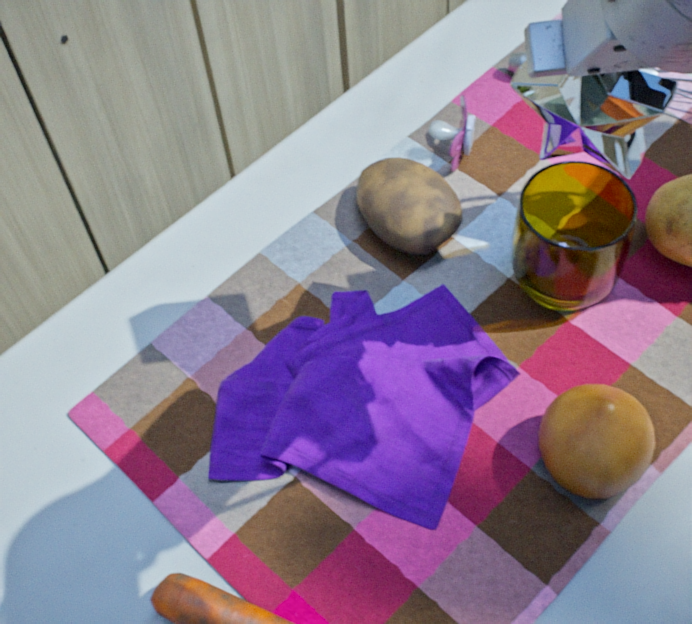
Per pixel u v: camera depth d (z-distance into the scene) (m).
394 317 0.699
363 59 0.944
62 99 0.700
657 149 0.777
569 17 0.464
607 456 0.577
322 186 0.780
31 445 0.667
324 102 0.941
